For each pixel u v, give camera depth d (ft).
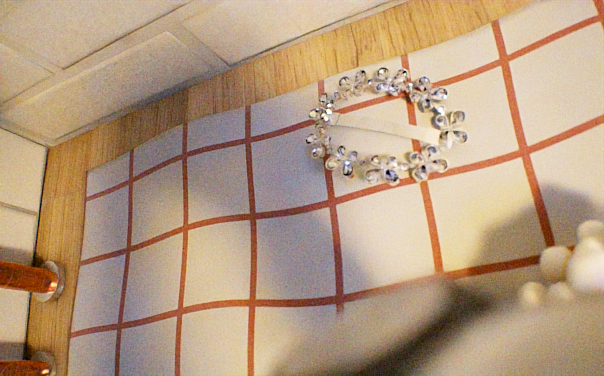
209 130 1.175
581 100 0.794
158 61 1.190
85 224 1.290
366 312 0.184
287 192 1.016
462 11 0.958
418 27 0.996
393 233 0.881
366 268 0.885
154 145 1.253
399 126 0.912
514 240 0.780
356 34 1.065
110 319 1.142
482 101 0.878
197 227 1.101
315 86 1.066
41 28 1.020
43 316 1.268
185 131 1.214
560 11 0.856
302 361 0.164
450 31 0.957
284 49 1.151
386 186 0.914
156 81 1.269
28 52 1.099
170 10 1.022
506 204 0.803
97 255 1.229
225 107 1.181
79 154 1.409
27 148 1.420
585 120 0.782
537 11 0.878
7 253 1.279
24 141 1.416
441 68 0.936
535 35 0.866
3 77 1.166
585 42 0.819
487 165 0.839
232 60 1.212
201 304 1.030
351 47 1.060
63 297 1.251
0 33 1.026
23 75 1.170
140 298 1.117
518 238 0.778
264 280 0.977
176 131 1.229
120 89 1.284
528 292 0.589
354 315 0.190
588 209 0.740
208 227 1.086
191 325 1.026
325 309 0.897
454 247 0.823
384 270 0.868
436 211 0.857
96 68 1.186
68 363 1.163
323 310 0.898
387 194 0.909
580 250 0.555
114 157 1.324
